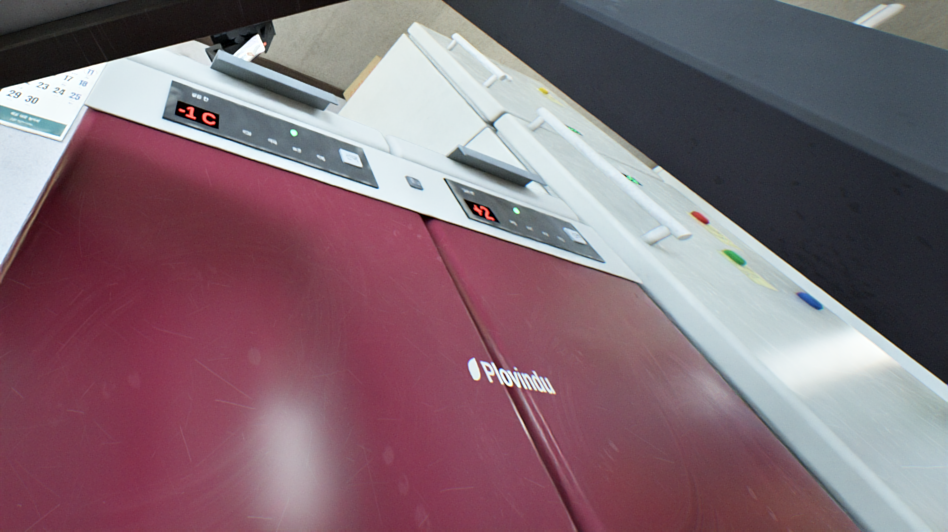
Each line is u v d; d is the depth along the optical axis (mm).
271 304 280
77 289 232
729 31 85
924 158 55
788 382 474
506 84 1210
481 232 486
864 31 75
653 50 89
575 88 116
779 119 69
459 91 1100
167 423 200
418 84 1257
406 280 361
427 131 1145
